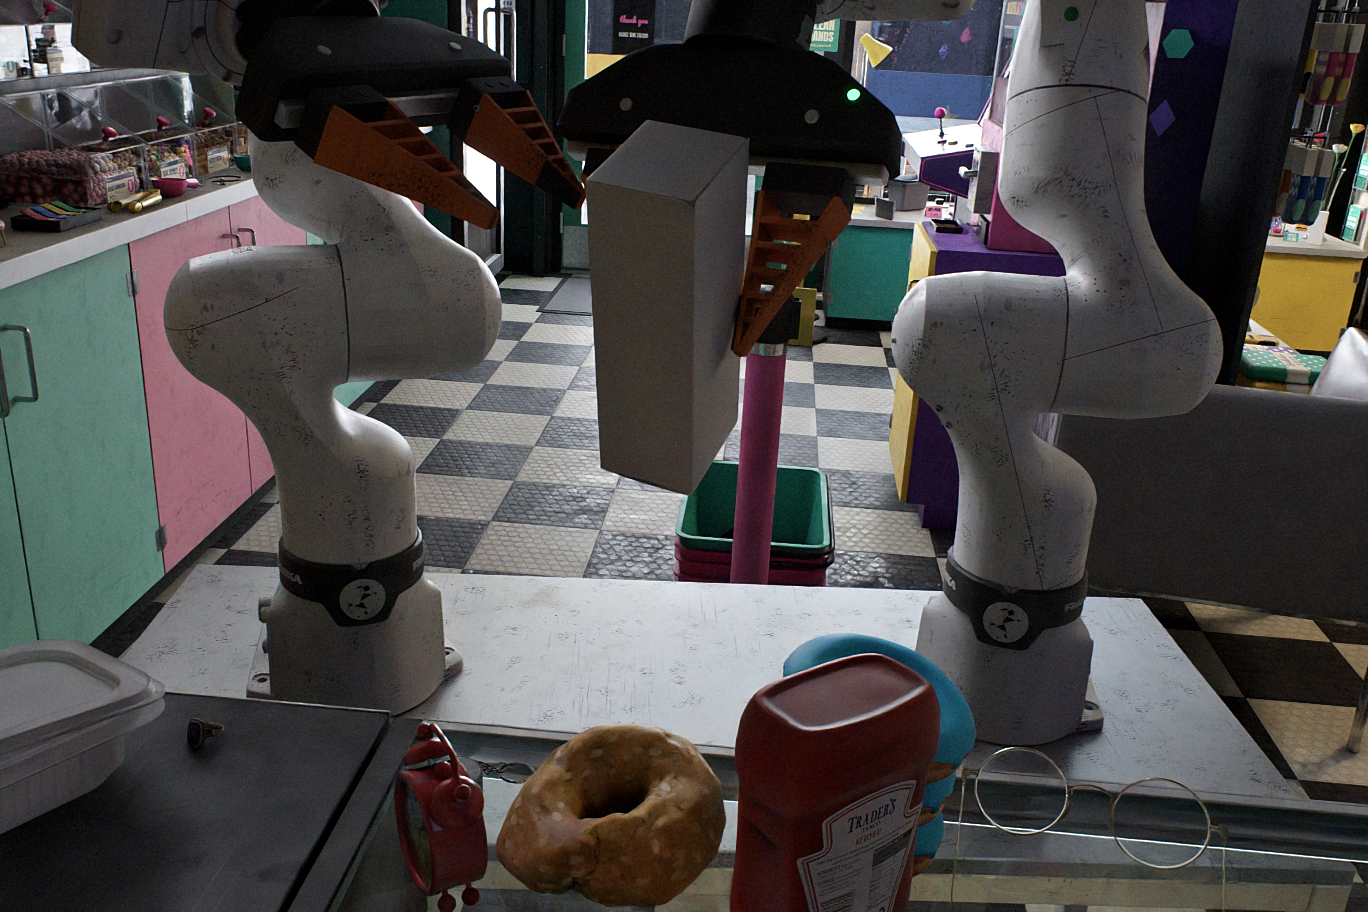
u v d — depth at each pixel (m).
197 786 0.670
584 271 6.298
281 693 1.042
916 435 3.348
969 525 1.029
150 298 2.567
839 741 0.453
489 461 3.754
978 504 1.014
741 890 0.499
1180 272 3.597
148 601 2.804
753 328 0.496
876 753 0.463
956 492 3.396
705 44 0.512
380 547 1.001
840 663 0.501
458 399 4.294
